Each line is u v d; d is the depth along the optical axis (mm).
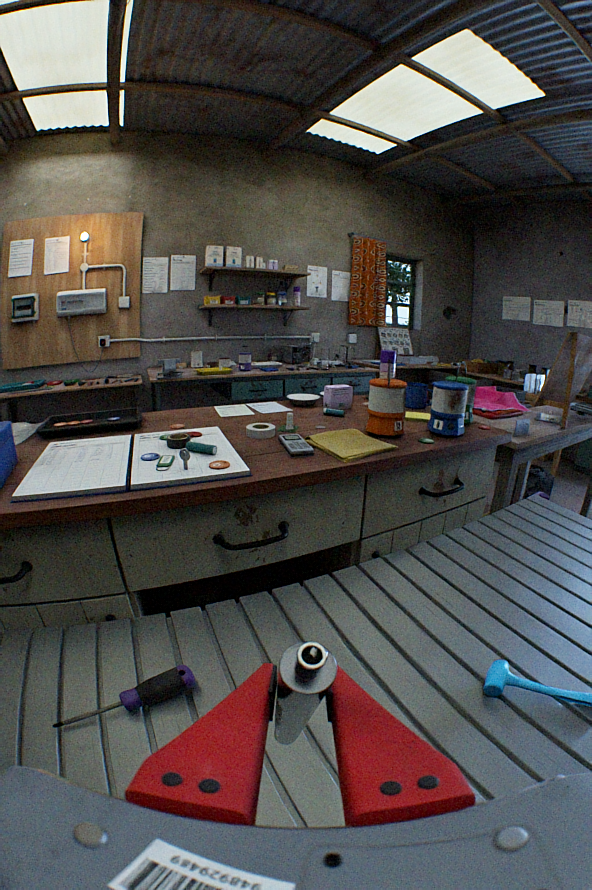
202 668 402
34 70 933
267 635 475
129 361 2695
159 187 2399
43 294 2174
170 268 2653
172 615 494
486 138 1906
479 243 4048
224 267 2584
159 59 1255
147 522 548
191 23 980
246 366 2571
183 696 352
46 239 2057
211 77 1559
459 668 405
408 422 1006
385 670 414
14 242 1924
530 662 391
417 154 2495
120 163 2175
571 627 440
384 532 820
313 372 2675
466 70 1294
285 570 1029
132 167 2235
